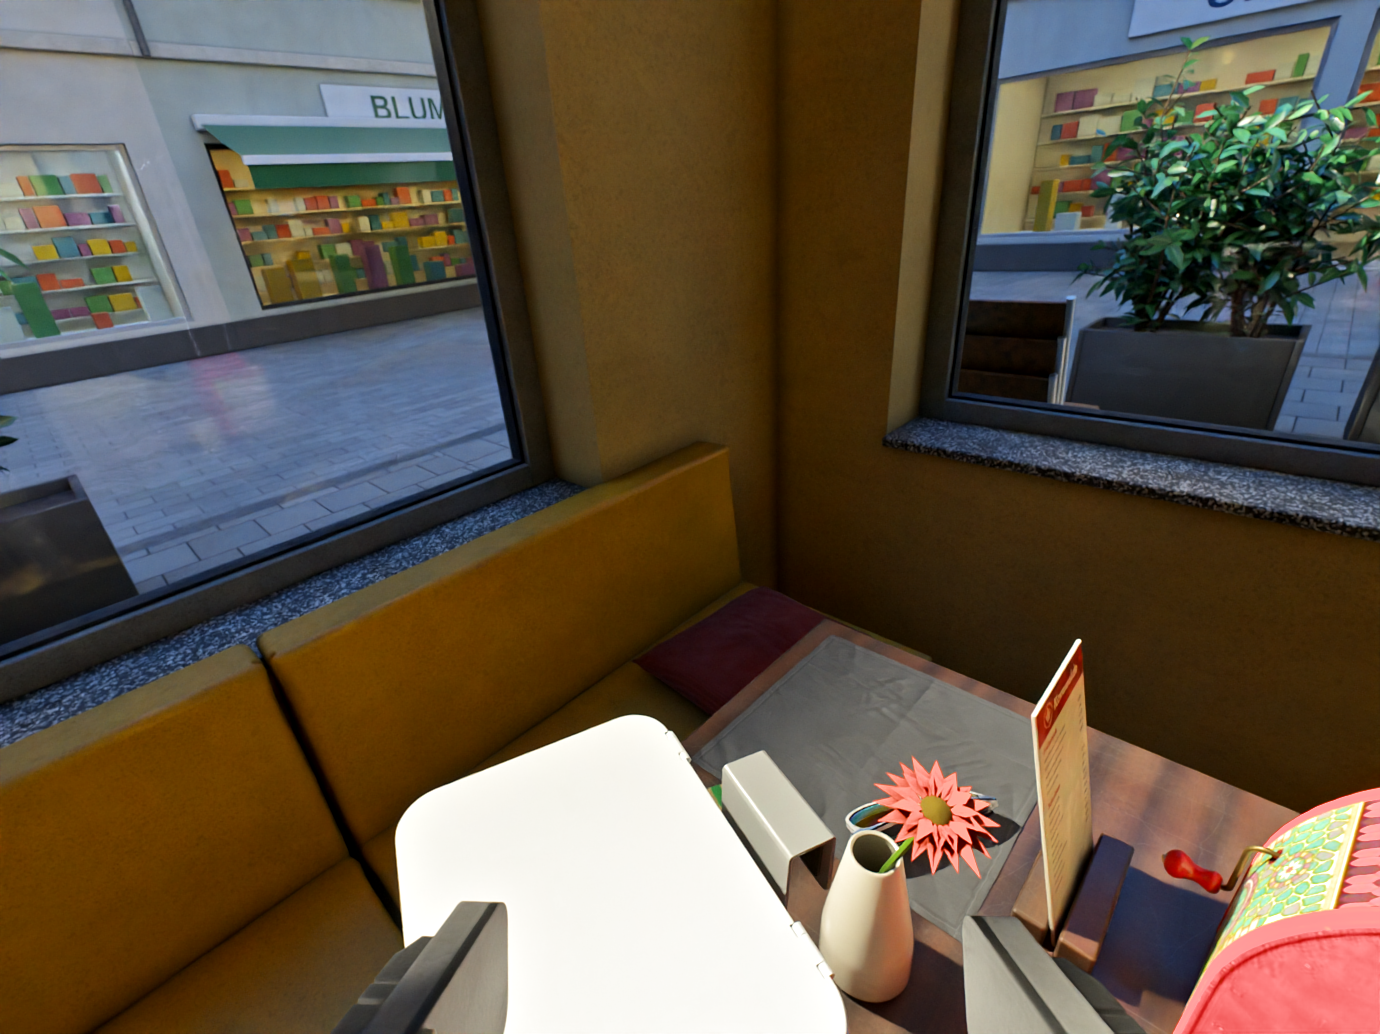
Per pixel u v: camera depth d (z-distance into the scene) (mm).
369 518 1130
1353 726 1049
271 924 846
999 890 528
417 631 952
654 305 1243
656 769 345
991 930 90
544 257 1135
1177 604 1164
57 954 712
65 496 2428
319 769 906
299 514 3278
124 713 745
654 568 1288
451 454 3936
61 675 864
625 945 264
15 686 833
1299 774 1128
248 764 817
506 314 1198
